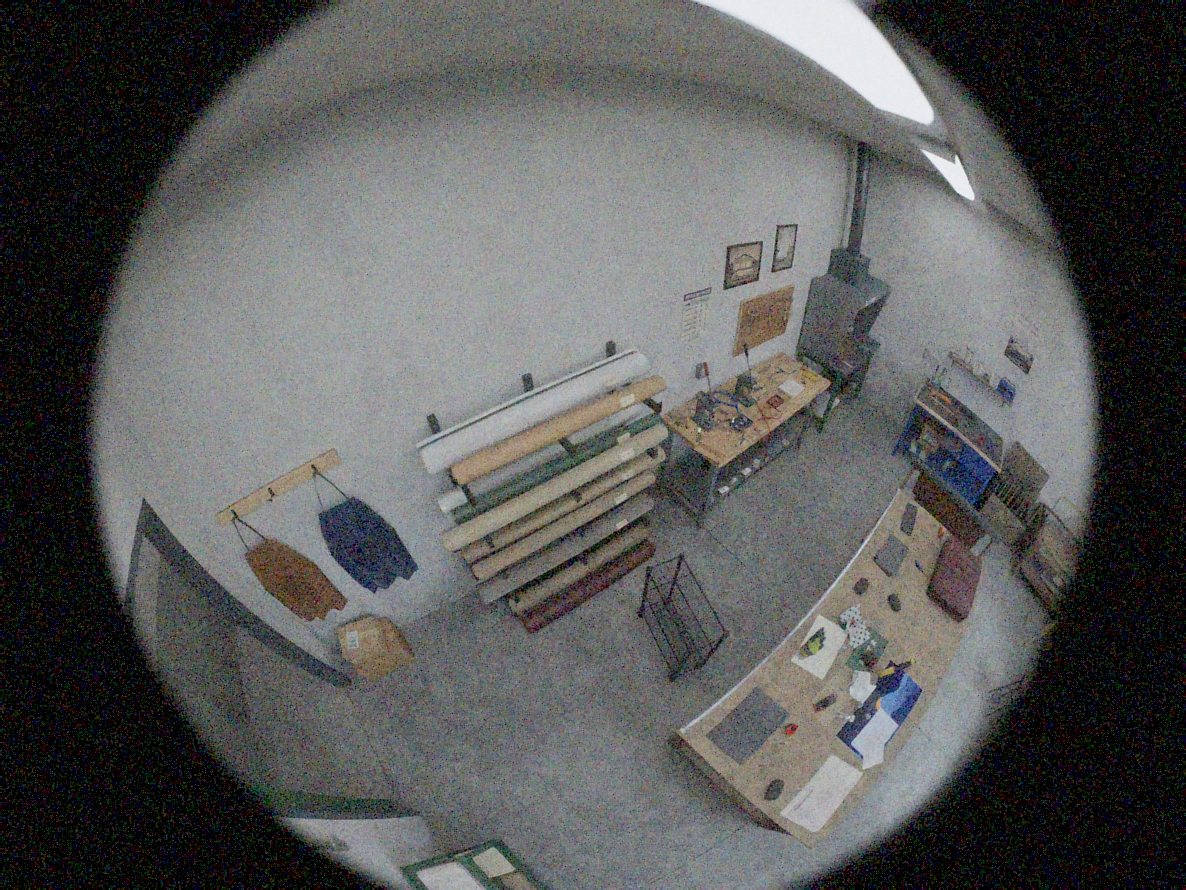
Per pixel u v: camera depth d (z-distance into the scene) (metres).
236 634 2.256
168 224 0.584
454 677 2.408
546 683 2.410
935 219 2.609
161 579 1.423
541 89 1.273
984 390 2.854
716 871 1.092
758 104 1.878
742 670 2.380
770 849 1.148
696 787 1.723
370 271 1.377
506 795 1.713
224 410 1.188
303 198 1.010
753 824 1.380
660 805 1.642
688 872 1.128
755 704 1.516
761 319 3.211
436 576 2.619
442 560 2.567
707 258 2.467
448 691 2.316
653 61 1.116
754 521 3.371
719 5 0.293
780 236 2.773
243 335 1.121
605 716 2.212
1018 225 1.569
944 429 3.461
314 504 1.741
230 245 0.885
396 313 1.554
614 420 2.573
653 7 0.481
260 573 1.600
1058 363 1.661
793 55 0.647
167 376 0.884
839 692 1.455
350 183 1.104
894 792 1.147
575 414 2.050
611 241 1.991
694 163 1.955
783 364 3.586
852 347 3.918
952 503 2.215
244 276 1.003
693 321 2.730
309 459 1.613
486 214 1.538
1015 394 2.343
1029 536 2.242
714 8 0.432
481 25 0.538
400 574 2.298
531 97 1.280
